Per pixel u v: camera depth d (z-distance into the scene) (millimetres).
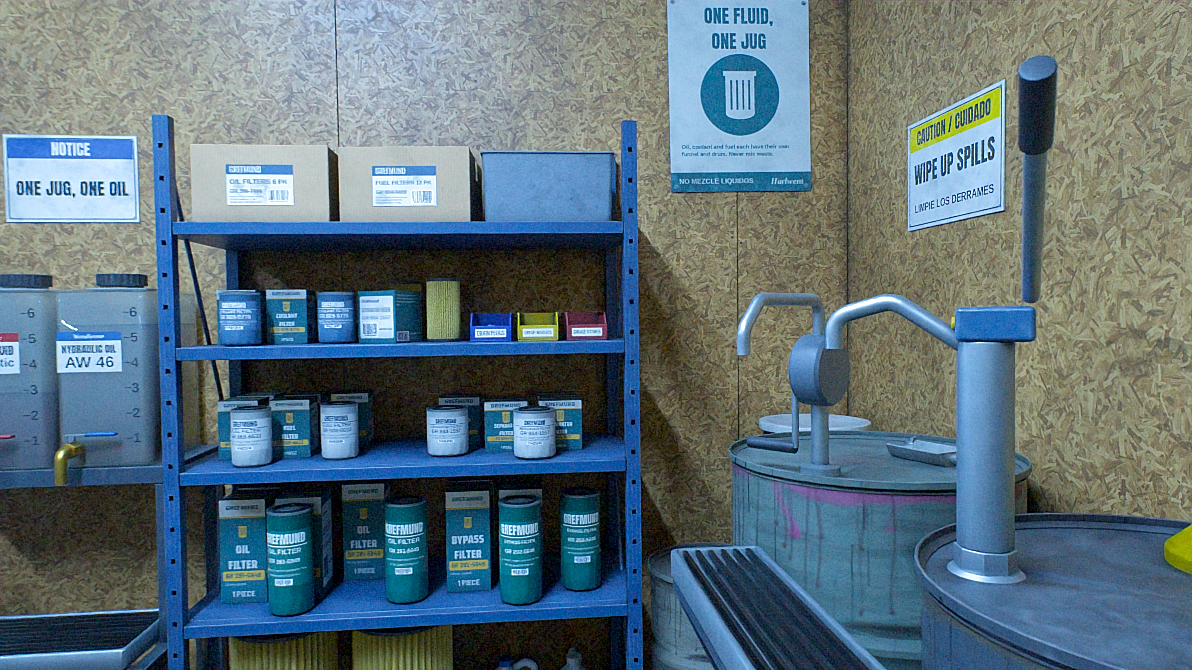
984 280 1699
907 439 1763
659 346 2354
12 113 2161
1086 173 1392
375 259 2266
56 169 2173
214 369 2053
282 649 1931
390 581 1926
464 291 2293
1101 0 1352
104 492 2214
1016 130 1584
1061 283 1459
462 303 2294
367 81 2249
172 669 1806
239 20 2210
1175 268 1208
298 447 1976
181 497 1808
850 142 2369
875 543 1284
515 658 2341
